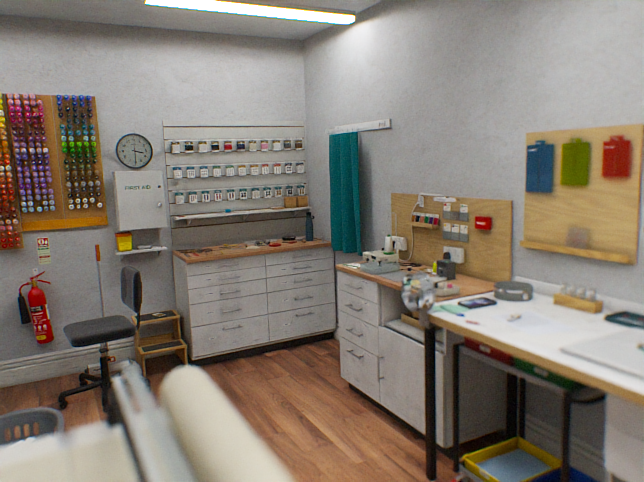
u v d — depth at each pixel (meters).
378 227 4.089
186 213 4.563
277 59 4.798
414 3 3.456
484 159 3.050
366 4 3.837
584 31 2.439
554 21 2.569
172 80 4.401
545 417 2.857
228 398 3.733
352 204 4.248
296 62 4.885
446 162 3.335
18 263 4.045
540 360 1.931
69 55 4.040
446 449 2.921
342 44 4.285
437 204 3.390
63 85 4.044
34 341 4.158
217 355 4.398
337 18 3.925
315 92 4.771
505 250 2.927
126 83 4.243
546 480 2.445
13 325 4.079
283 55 4.820
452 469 2.805
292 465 2.890
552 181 2.647
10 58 3.872
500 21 2.854
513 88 2.820
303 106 4.969
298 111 4.951
